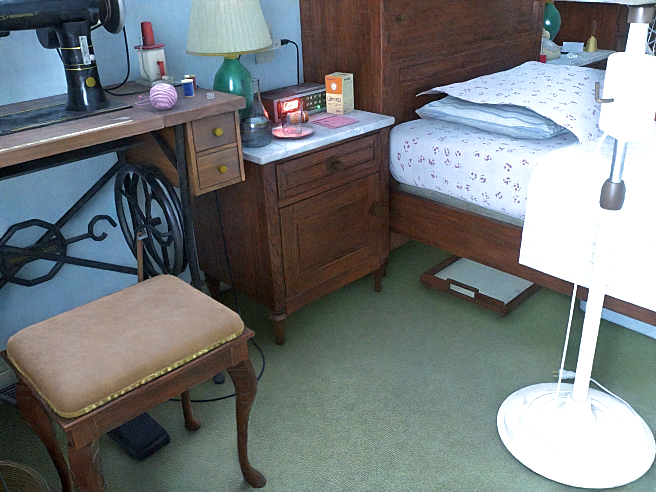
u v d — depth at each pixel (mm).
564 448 1424
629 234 1486
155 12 1767
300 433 1561
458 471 1427
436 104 2030
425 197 2010
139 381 1098
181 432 1582
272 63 2096
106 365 1086
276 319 1860
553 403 1552
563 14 3018
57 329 1194
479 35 2255
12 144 1223
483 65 2288
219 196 1847
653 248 1456
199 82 1929
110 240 1878
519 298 1993
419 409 1622
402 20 1902
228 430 1582
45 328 1199
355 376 1757
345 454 1490
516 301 1983
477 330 1935
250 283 1882
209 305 1254
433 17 2032
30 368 1113
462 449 1488
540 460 1412
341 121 1878
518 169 1715
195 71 1908
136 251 1795
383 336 1929
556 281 1719
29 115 1424
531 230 1681
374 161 1932
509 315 2004
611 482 1357
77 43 1389
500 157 1747
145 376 1105
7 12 1282
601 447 1418
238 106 1511
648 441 1451
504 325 1953
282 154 1656
